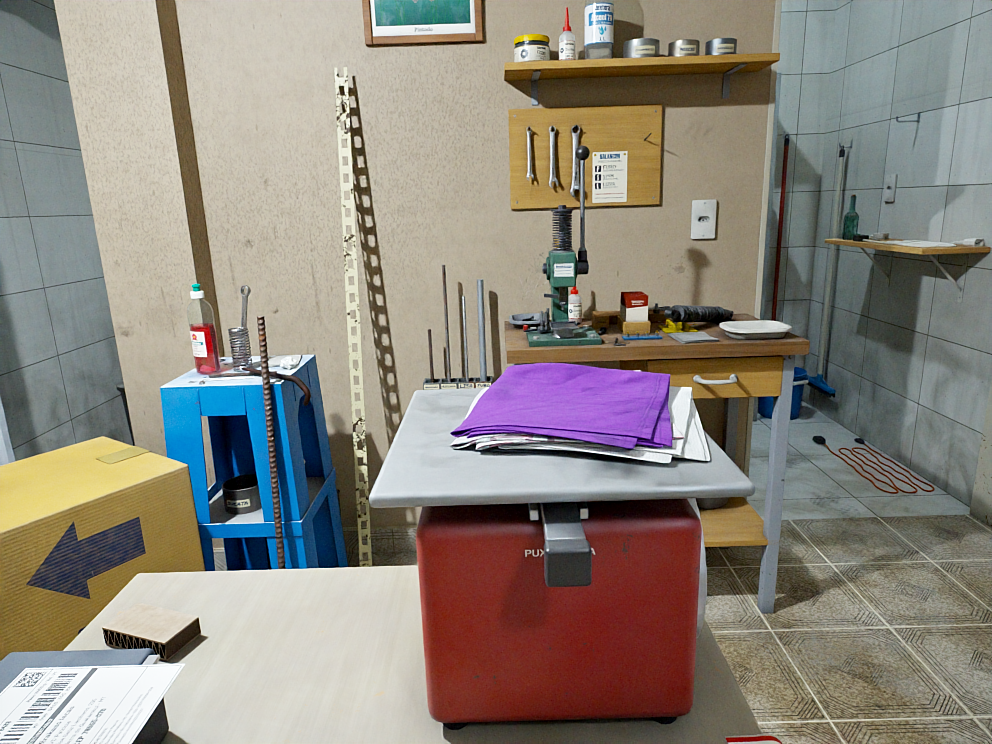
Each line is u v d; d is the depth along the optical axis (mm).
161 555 1438
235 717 514
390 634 607
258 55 1915
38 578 1237
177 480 1449
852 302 3287
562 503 443
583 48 1911
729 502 2080
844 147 3254
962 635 1786
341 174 1917
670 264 2068
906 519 2426
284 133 1970
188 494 1475
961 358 2523
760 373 1724
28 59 2764
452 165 1993
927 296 2711
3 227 2594
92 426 3118
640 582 452
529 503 453
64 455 1547
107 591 1349
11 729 409
